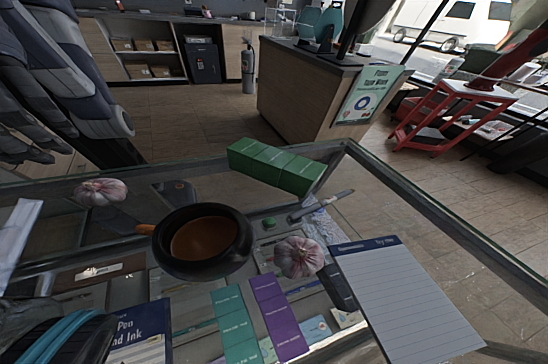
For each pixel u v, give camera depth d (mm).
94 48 2182
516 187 1656
